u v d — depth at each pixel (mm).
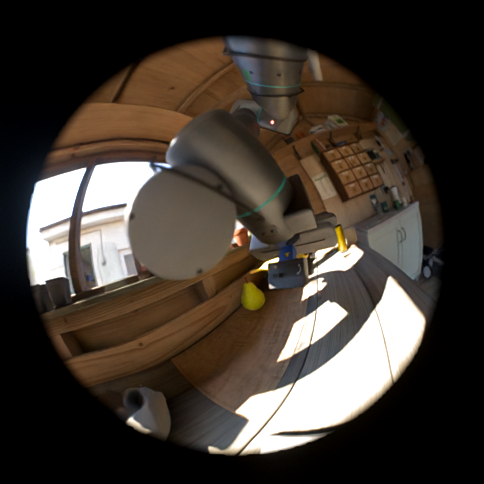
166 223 73
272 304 335
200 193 80
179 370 120
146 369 89
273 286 187
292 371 83
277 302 334
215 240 97
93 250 779
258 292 340
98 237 897
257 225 147
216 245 99
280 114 129
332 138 630
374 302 83
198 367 137
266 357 138
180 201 74
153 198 64
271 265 195
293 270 167
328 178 860
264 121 180
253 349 173
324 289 266
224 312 356
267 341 184
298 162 1071
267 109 122
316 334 138
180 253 85
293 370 84
